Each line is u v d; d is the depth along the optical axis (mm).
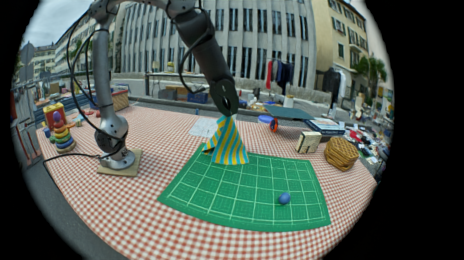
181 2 205
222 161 385
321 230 90
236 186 291
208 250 127
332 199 157
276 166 355
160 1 208
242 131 616
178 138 525
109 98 275
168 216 199
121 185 252
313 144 388
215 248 131
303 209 174
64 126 298
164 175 320
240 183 300
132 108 847
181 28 227
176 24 232
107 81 265
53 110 368
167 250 119
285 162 368
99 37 215
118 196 216
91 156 312
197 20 225
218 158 386
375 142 952
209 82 308
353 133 1790
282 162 370
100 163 279
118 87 862
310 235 96
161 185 284
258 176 321
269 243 121
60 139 267
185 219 197
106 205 177
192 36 238
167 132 567
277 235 134
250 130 628
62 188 145
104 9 187
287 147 464
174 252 117
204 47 254
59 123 272
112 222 142
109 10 205
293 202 206
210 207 229
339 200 137
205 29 235
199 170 350
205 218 200
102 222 130
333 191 181
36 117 509
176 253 115
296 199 212
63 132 285
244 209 218
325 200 166
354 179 166
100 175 258
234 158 400
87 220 113
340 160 257
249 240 140
